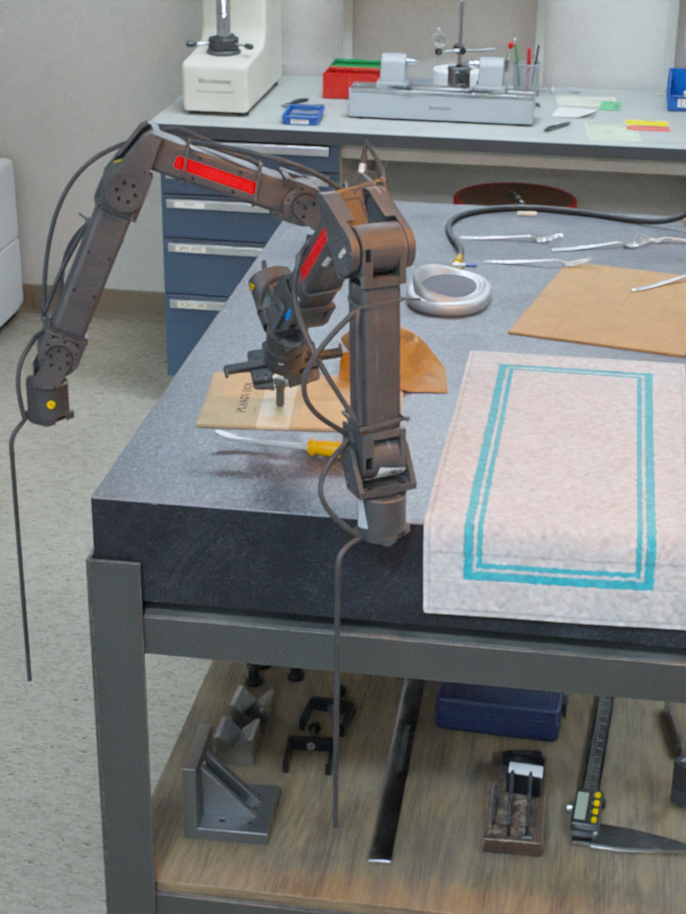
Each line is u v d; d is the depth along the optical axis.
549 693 2.836
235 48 4.745
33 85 5.453
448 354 2.722
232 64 4.673
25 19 5.368
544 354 2.728
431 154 4.631
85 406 5.013
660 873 2.500
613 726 2.859
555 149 4.512
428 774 2.724
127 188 2.300
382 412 2.058
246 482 2.265
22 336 5.558
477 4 5.131
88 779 3.278
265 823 2.566
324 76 4.939
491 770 2.692
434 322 2.863
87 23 5.342
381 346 2.027
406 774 2.716
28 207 5.629
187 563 2.237
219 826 2.558
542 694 2.833
